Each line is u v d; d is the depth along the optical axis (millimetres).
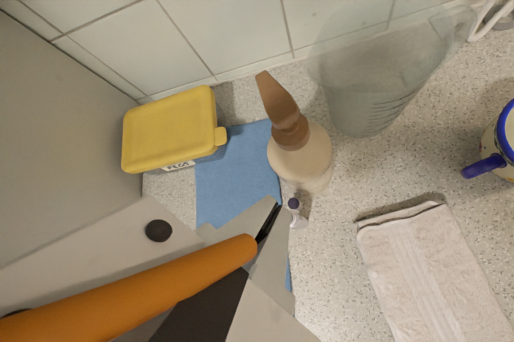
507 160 224
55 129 310
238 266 55
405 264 262
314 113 366
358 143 334
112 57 359
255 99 405
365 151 328
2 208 247
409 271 259
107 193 368
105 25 308
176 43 346
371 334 275
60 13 288
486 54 312
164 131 361
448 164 294
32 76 294
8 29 278
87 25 308
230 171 374
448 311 239
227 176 374
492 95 298
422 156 305
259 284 74
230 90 426
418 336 242
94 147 360
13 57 278
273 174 354
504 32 312
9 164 258
